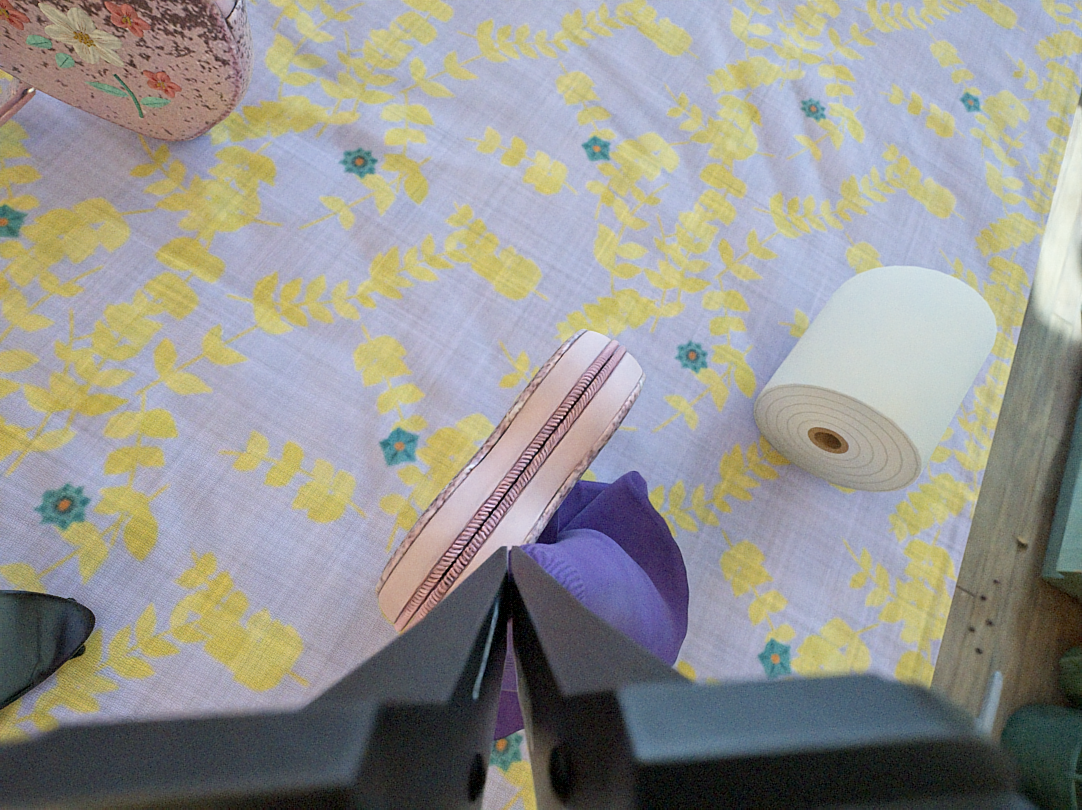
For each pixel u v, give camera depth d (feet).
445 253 0.793
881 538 0.804
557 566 0.345
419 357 0.745
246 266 0.733
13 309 0.665
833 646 0.747
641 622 0.512
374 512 0.682
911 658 0.764
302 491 0.673
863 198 0.974
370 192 0.796
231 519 0.650
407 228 0.792
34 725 0.565
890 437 0.606
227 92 0.664
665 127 0.932
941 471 0.854
